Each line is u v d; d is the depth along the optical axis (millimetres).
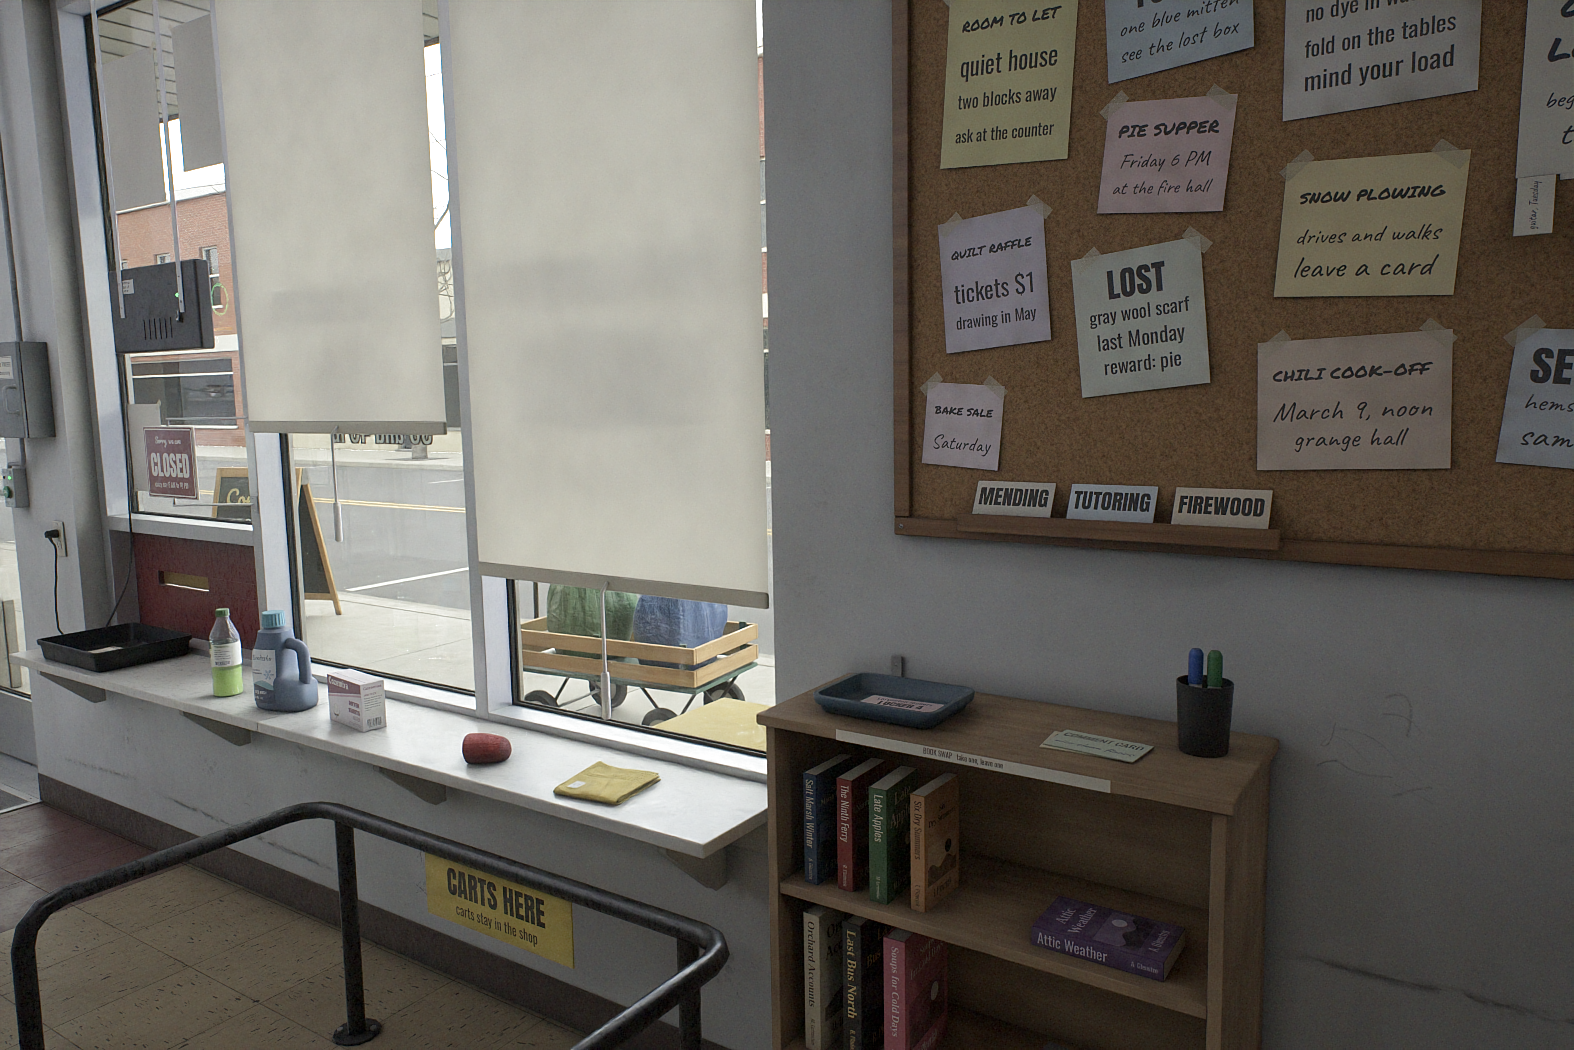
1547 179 1268
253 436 3006
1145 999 1385
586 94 2166
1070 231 1588
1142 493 1564
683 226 2066
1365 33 1356
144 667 3154
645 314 2143
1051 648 1689
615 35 2108
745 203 1981
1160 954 1413
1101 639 1643
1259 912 1505
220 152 3083
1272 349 1453
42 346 3456
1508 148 1290
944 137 1677
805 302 1872
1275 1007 1560
